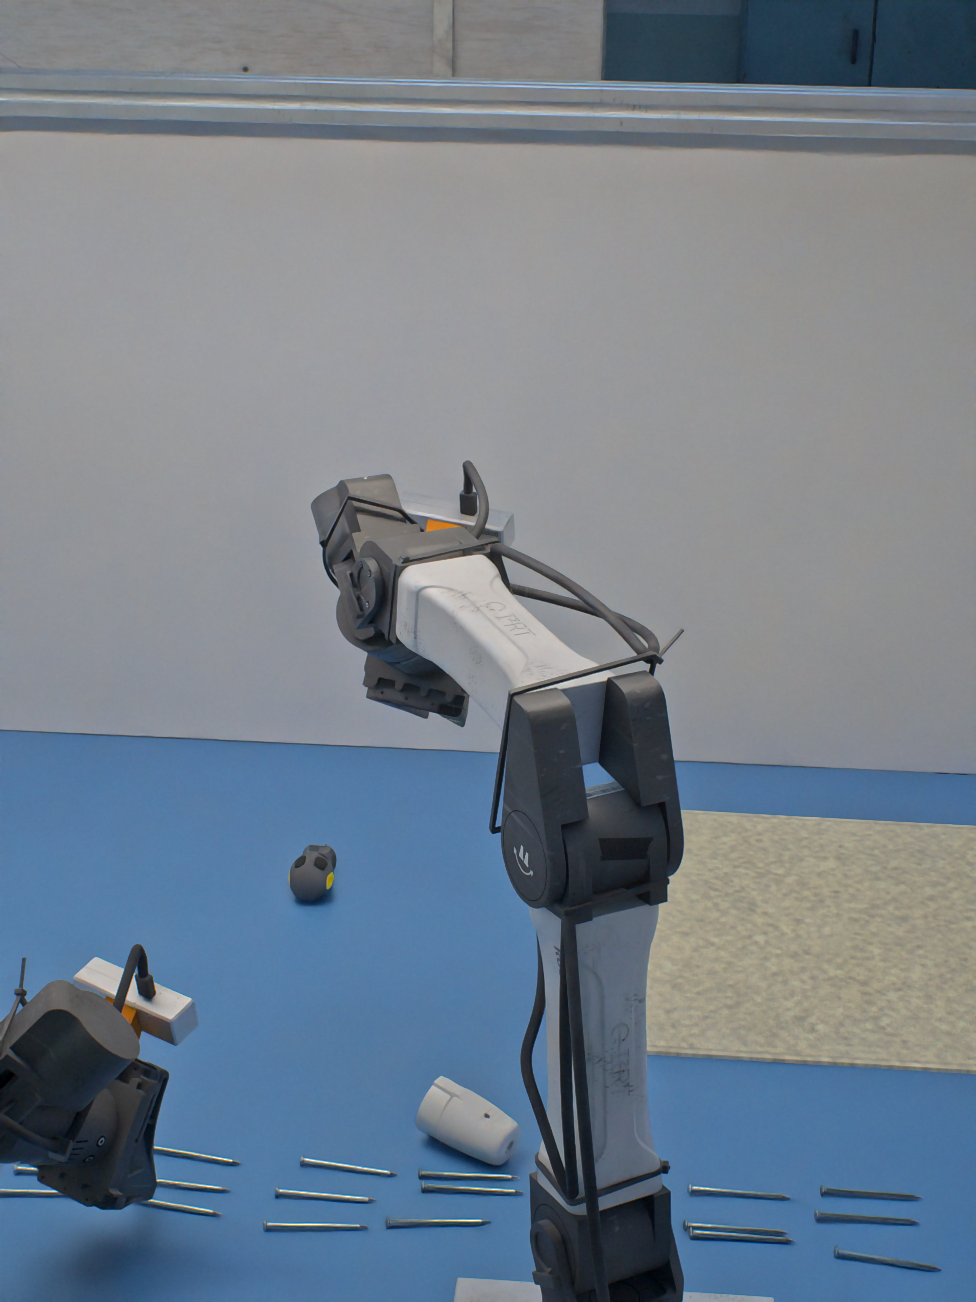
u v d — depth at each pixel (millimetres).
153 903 1962
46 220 2098
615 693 1241
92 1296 1455
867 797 2186
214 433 2167
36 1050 1342
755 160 2021
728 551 2169
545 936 1267
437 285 2091
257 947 1891
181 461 2181
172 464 2183
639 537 2171
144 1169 1504
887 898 1980
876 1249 1512
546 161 2037
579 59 2136
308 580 2219
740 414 2115
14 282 2124
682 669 2222
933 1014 1794
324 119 2000
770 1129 1645
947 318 2062
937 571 2159
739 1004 1805
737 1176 1589
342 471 2171
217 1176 1581
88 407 2167
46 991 1356
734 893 1985
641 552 2177
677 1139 1631
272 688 2268
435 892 1988
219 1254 1498
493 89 1977
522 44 2135
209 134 2054
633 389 2114
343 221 2075
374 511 1460
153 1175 1517
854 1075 1715
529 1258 1498
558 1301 1306
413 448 2155
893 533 2148
